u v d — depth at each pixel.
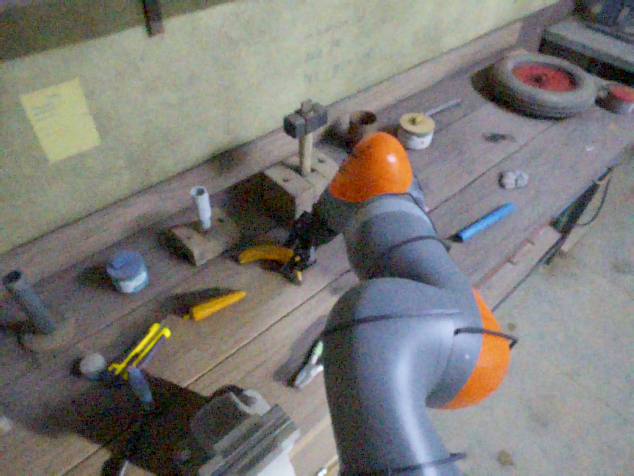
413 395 0.445
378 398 0.435
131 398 0.812
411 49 1.462
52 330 0.875
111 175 0.975
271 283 0.999
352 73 1.329
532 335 1.946
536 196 1.240
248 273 1.014
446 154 1.351
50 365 0.846
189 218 1.121
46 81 0.783
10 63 0.732
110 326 0.908
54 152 0.861
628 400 1.767
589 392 1.783
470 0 1.534
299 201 1.048
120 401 0.807
